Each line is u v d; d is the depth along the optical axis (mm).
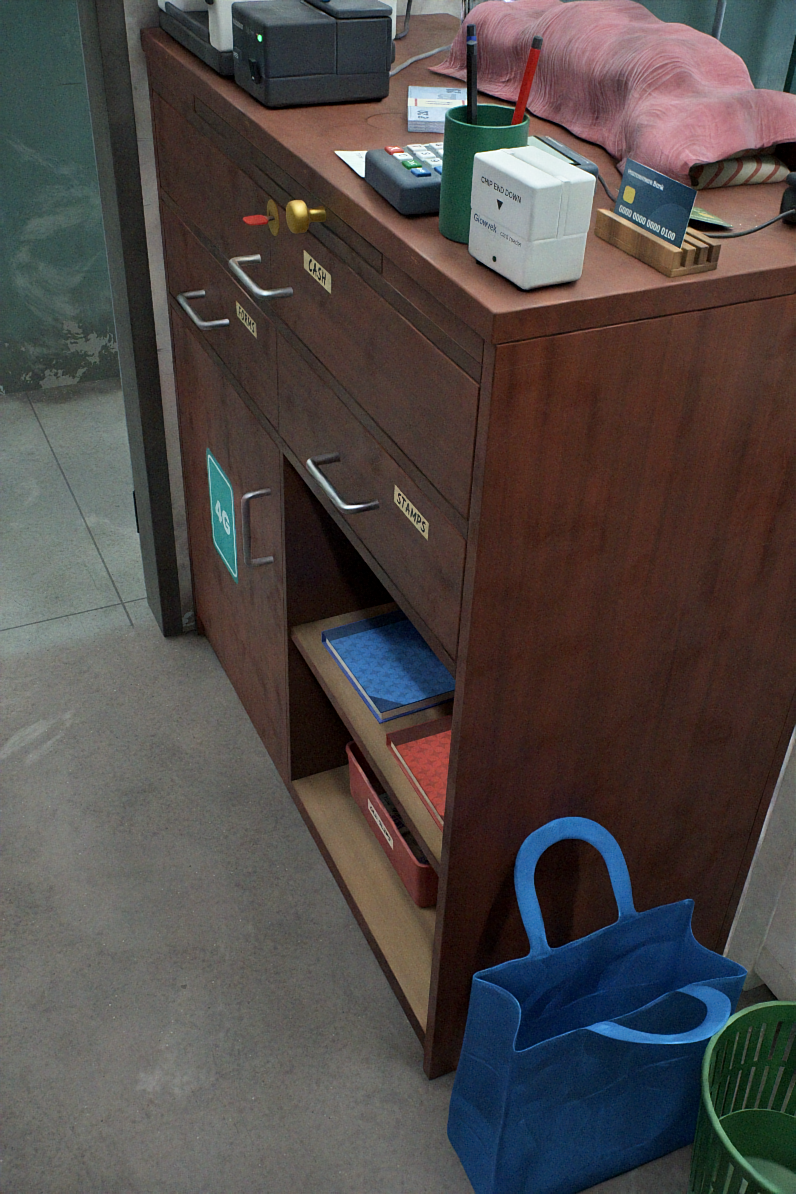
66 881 1609
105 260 2653
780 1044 1236
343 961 1521
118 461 2506
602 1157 1268
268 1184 1290
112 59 1493
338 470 1200
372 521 1144
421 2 1620
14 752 1802
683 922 1262
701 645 1140
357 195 1012
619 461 955
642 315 880
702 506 1028
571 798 1192
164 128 1502
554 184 808
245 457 1508
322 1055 1414
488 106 922
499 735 1087
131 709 1888
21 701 1894
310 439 1258
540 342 854
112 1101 1360
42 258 2592
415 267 922
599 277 882
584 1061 1149
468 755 1084
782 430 1017
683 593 1084
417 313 946
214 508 1721
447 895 1195
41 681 1934
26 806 1715
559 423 905
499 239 855
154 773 1776
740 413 983
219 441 1609
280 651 1566
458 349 895
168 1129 1336
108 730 1847
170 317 1702
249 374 1408
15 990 1472
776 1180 1312
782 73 3138
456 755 1083
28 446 2542
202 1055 1409
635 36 1116
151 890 1601
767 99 1038
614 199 1017
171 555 1946
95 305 2700
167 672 1963
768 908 1417
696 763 1253
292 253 1179
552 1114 1191
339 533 1462
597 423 922
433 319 922
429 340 940
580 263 856
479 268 888
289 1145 1326
